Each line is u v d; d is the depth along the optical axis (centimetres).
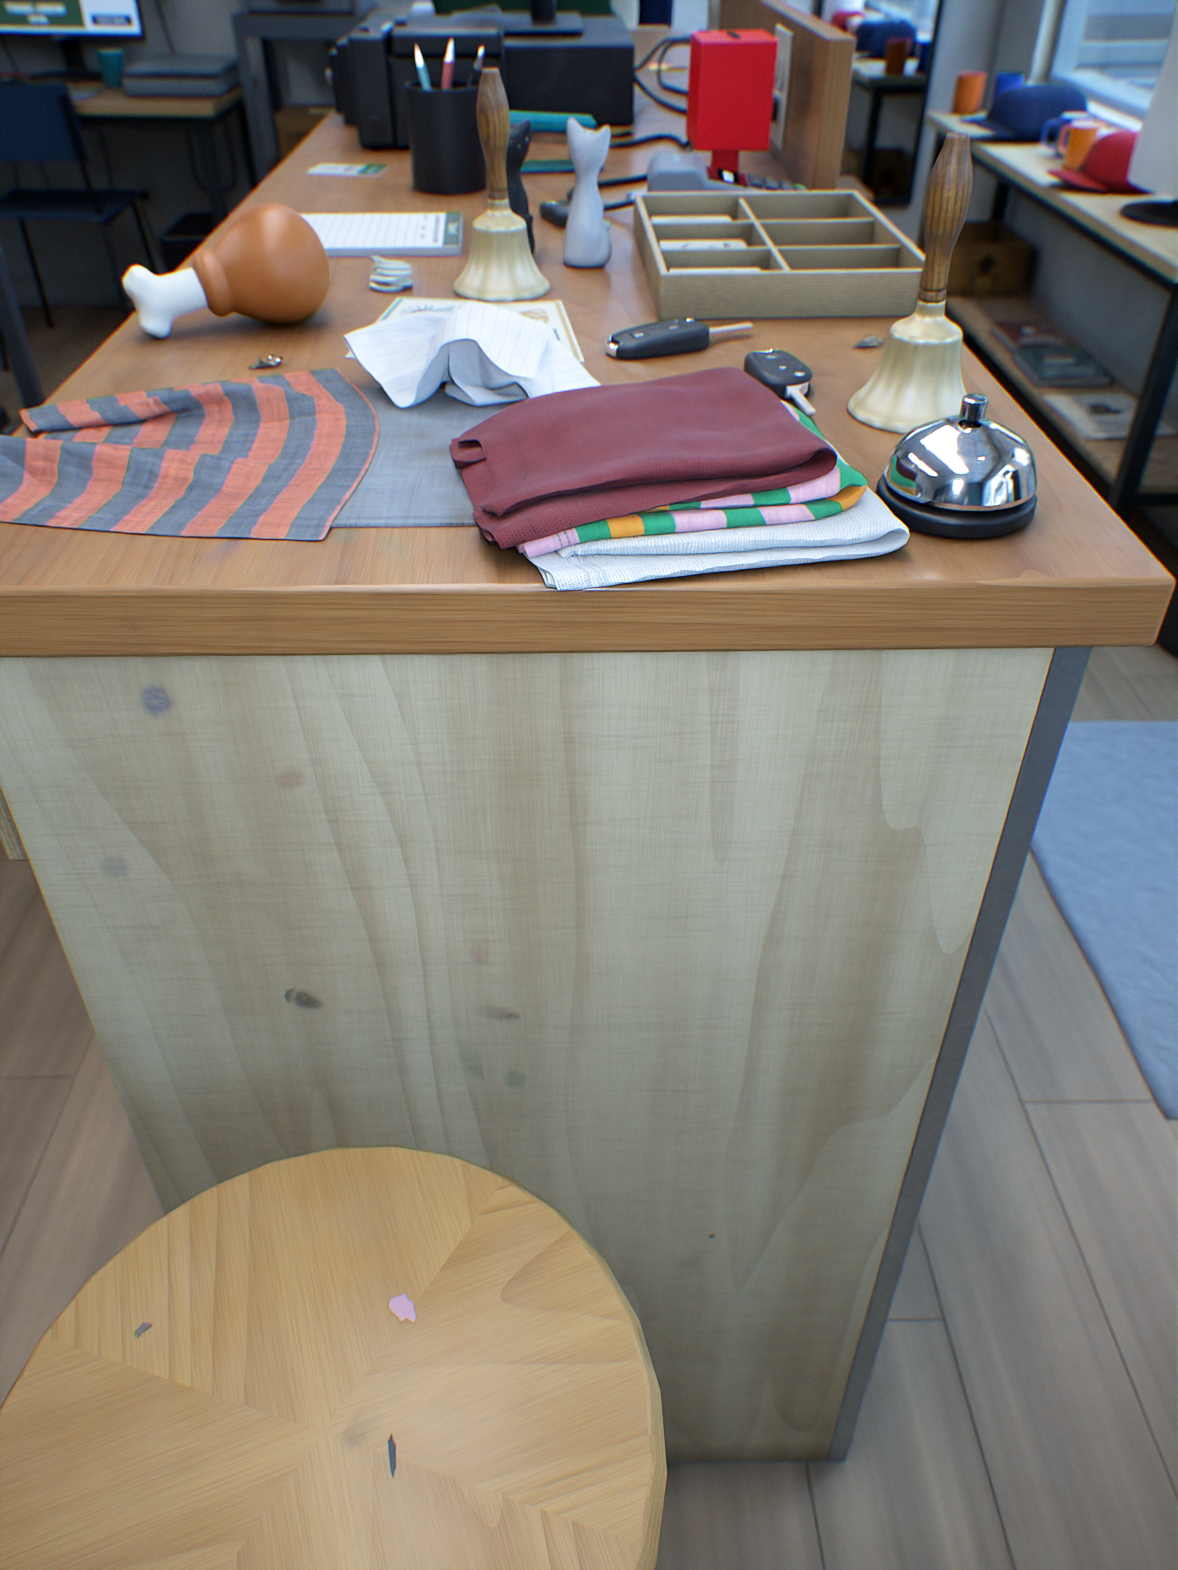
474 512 60.8
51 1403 59.3
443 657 60.1
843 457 70.2
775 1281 97.9
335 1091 81.4
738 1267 96.4
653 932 72.6
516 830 67.3
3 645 58.6
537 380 74.7
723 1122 84.5
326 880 69.3
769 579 57.8
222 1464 57.0
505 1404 59.1
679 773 65.0
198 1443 57.7
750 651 60.2
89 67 398.9
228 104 363.2
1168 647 243.0
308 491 65.3
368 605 57.6
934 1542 113.1
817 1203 91.0
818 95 121.6
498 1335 61.9
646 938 72.9
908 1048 79.9
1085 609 58.6
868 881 70.3
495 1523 54.9
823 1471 117.9
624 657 60.3
